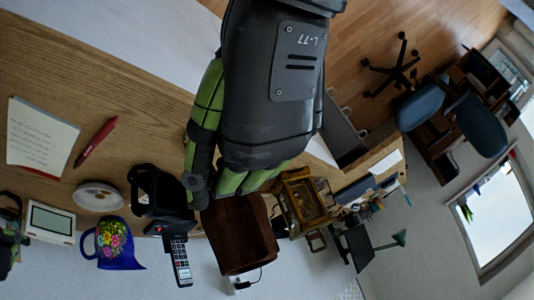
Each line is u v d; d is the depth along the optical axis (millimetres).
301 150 135
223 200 345
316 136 687
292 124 116
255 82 94
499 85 1105
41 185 221
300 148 133
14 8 58
